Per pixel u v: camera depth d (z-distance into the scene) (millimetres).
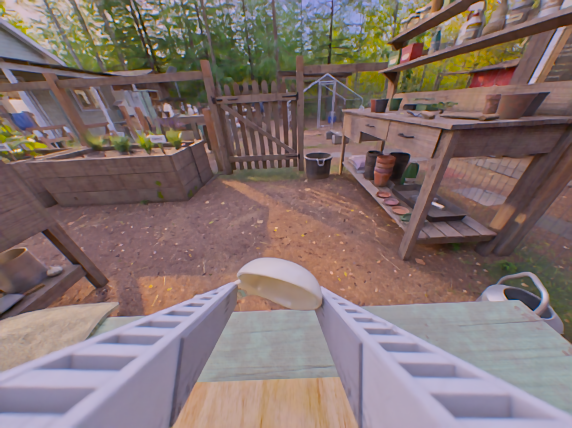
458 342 148
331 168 2959
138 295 1102
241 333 162
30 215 858
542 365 133
